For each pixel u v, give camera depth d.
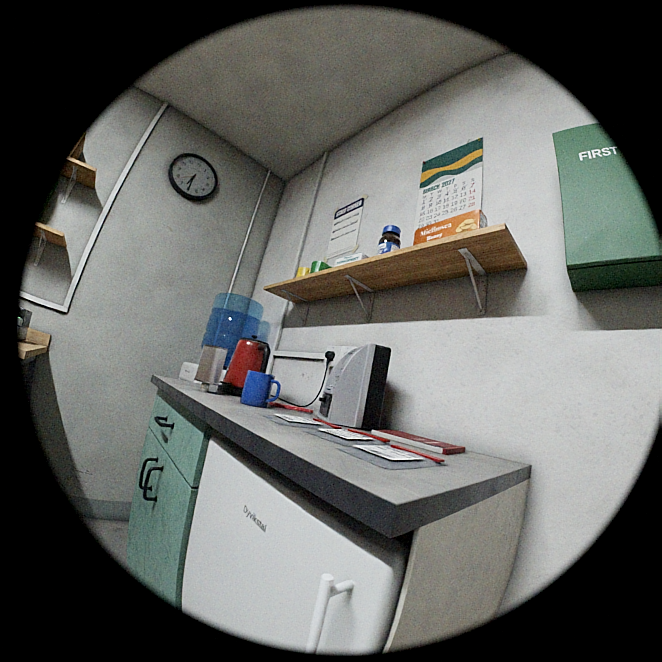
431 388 0.839
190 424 0.713
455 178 1.000
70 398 1.242
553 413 0.603
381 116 1.486
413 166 1.188
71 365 1.255
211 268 1.785
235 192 1.898
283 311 1.561
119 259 1.422
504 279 0.778
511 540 0.510
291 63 1.254
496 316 0.765
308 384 1.250
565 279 0.662
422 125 1.228
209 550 0.480
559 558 0.490
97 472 1.299
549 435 0.595
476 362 0.768
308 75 1.311
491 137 0.938
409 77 1.234
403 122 1.339
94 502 1.261
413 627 0.260
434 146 1.132
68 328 1.250
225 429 0.495
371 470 0.340
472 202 0.920
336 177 1.637
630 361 0.520
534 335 0.682
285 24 1.042
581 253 0.530
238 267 1.912
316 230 1.609
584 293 0.623
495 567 0.447
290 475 0.341
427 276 0.913
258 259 2.017
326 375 1.184
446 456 0.552
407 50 1.102
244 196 1.945
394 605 0.250
